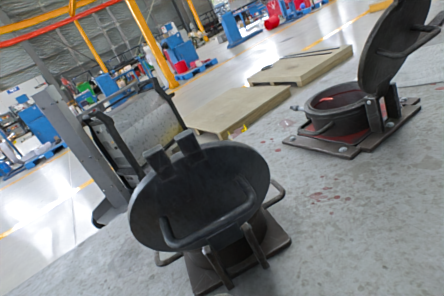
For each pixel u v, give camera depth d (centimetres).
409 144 39.1
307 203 37.8
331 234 32.0
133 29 1759.9
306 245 32.1
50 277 49.0
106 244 50.4
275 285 29.5
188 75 728.3
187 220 24.1
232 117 298.7
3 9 1417.2
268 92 319.1
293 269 30.2
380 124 41.9
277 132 59.7
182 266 37.7
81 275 45.6
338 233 31.7
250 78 404.4
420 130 40.7
